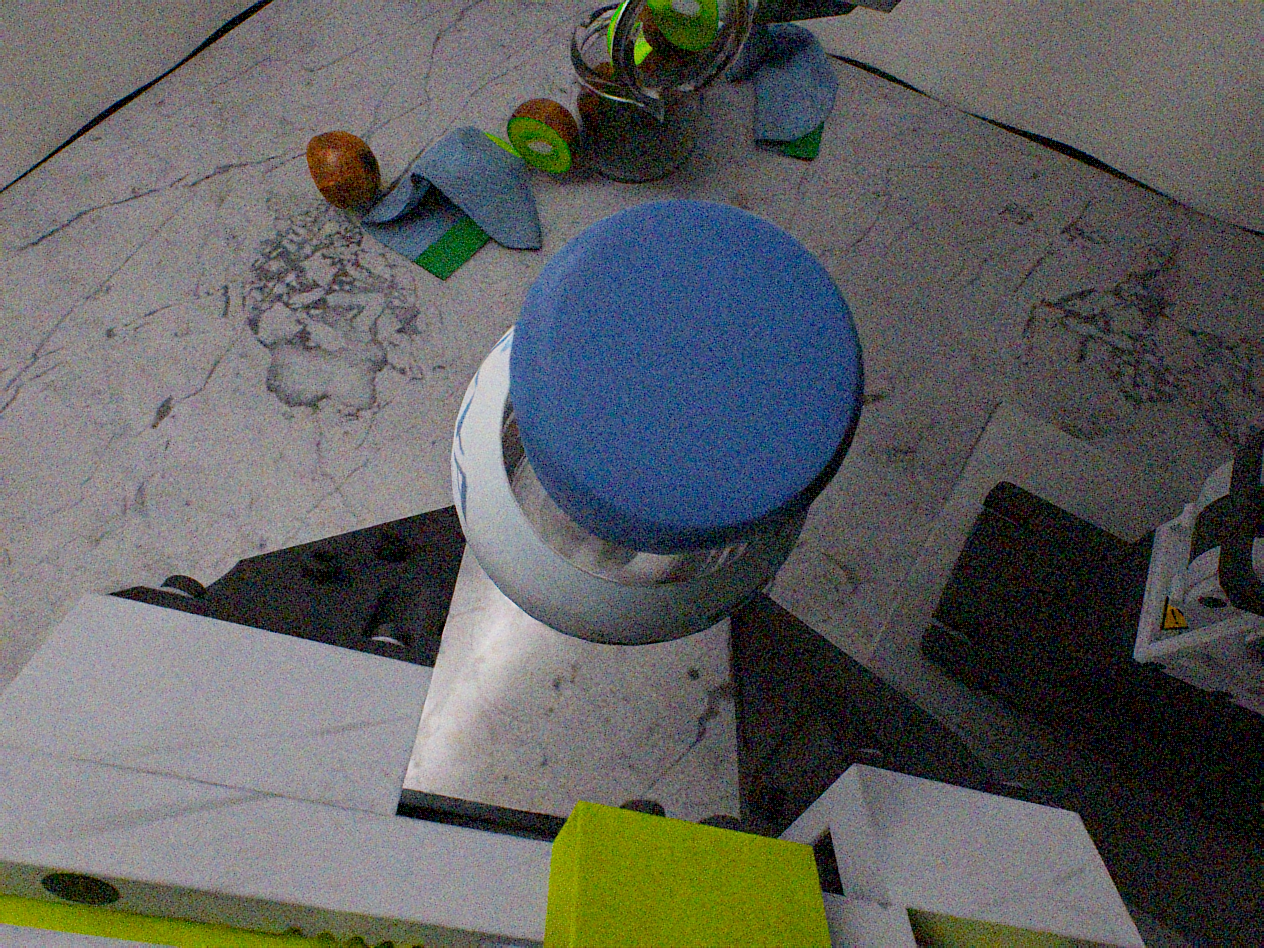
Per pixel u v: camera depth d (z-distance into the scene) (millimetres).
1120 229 576
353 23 669
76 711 76
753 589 109
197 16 641
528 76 642
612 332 63
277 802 75
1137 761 386
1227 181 557
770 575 111
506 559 104
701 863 76
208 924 73
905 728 128
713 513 62
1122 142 587
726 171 597
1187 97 536
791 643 146
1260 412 506
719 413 63
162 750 76
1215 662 333
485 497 101
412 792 97
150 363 510
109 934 70
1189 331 535
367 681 90
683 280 64
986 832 107
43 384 502
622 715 415
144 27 605
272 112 618
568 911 69
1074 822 115
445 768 402
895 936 88
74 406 495
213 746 78
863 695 135
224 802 73
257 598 99
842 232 571
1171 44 521
